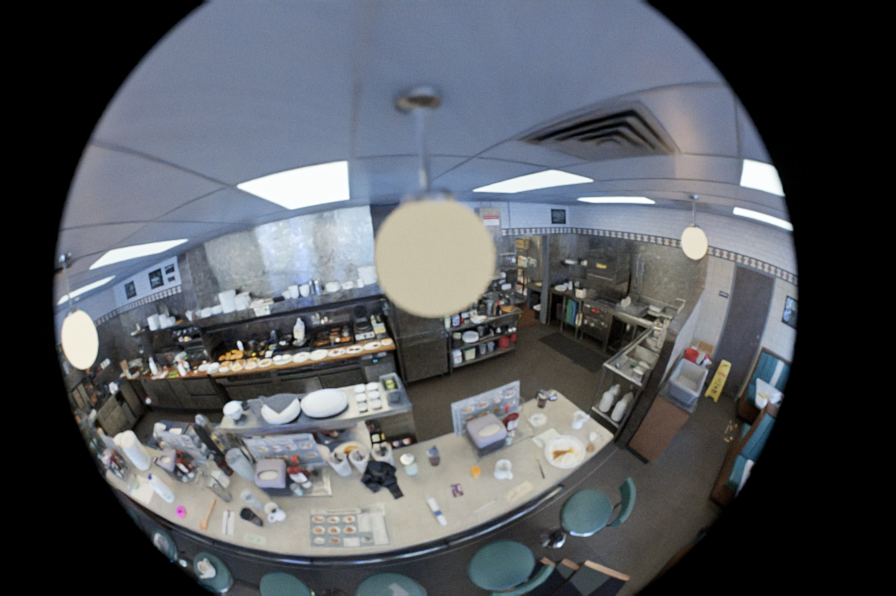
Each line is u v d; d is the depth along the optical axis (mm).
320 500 812
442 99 478
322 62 246
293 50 182
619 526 701
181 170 381
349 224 2825
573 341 3999
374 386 1369
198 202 753
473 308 3737
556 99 410
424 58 290
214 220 1282
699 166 415
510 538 1052
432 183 1831
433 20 174
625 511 469
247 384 2671
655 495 756
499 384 3237
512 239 4122
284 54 183
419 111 468
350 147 763
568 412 1278
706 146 238
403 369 3252
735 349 1041
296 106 379
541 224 4253
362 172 1202
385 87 392
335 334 3367
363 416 1123
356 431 1599
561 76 295
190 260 2143
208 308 2345
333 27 157
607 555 474
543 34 171
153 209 490
